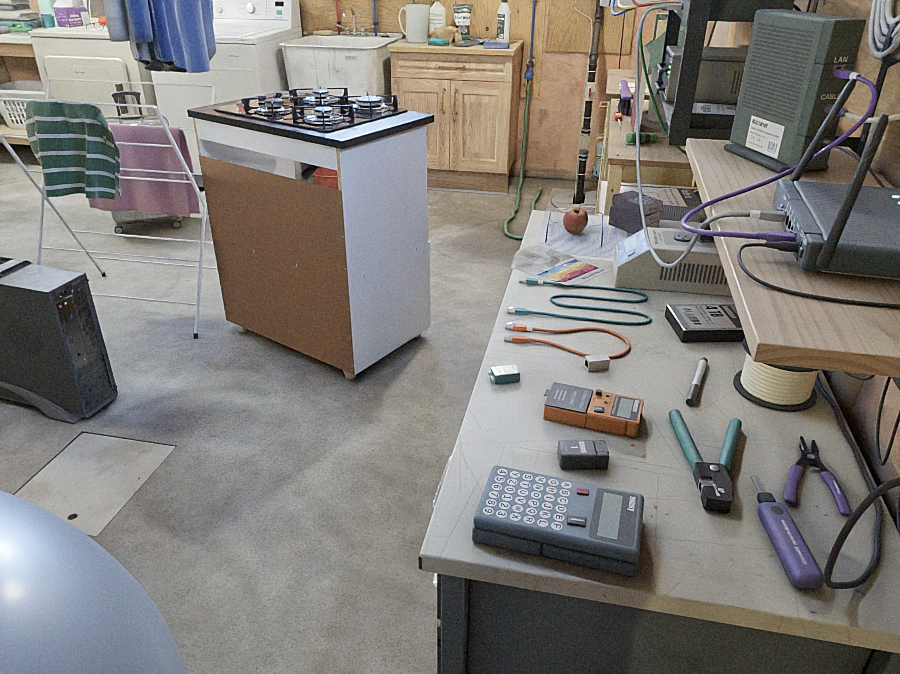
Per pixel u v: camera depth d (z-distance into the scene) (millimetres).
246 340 2784
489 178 4392
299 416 2340
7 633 196
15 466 2110
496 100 4100
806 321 597
